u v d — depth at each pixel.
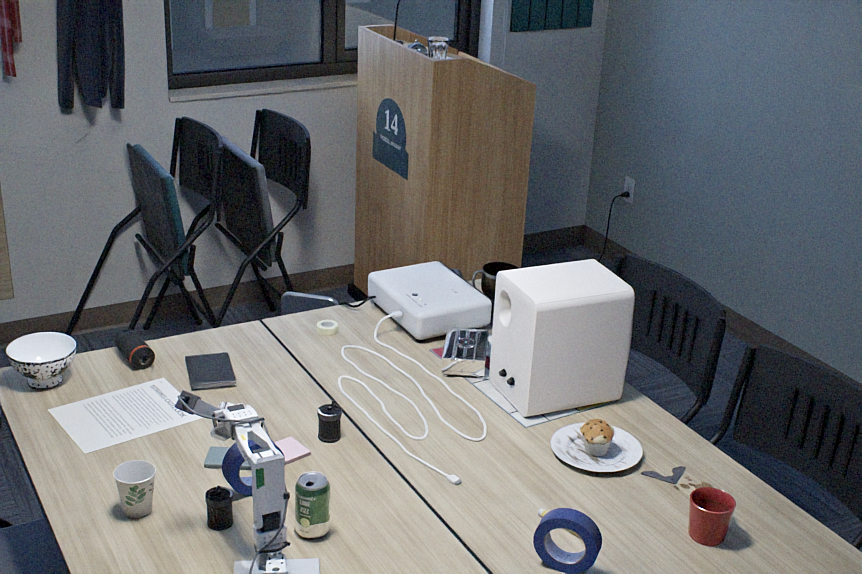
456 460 2.482
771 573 2.177
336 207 4.873
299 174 4.130
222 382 2.713
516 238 4.502
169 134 4.391
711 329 2.992
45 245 4.331
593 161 5.428
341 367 2.839
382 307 3.100
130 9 4.134
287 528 2.238
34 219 4.271
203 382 2.706
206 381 2.710
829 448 2.673
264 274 4.835
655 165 5.036
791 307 4.467
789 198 4.378
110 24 3.996
